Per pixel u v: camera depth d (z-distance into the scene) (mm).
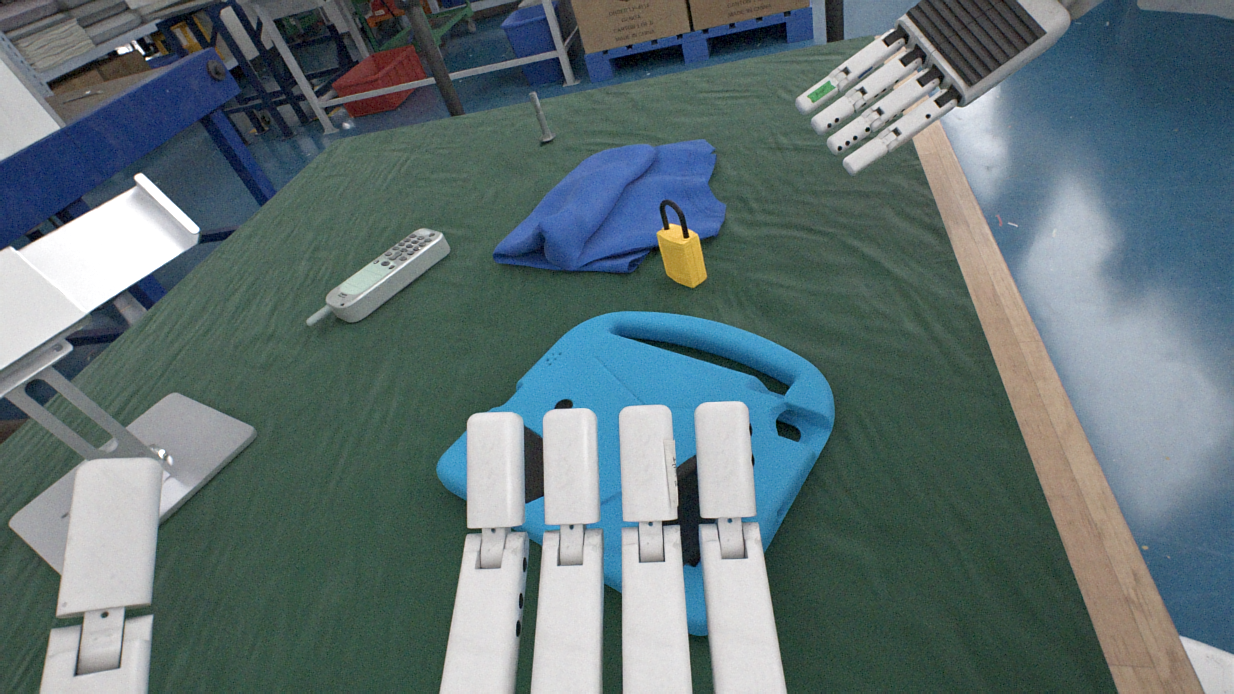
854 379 411
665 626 142
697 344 460
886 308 452
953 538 318
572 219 582
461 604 147
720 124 750
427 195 807
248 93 5573
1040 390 371
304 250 774
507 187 765
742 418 160
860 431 380
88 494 122
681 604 145
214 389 590
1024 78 2348
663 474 158
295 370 580
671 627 141
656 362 441
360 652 352
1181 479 1125
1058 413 357
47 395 2377
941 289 453
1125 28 2447
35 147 1694
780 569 328
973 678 272
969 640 283
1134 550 295
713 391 407
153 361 659
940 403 381
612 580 330
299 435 508
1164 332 1364
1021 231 1720
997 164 1981
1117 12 2566
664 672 135
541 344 519
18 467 573
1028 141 2034
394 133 1030
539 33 3500
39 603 440
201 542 446
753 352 427
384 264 640
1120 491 1135
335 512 436
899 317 442
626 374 439
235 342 646
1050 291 1532
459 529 399
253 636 377
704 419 161
